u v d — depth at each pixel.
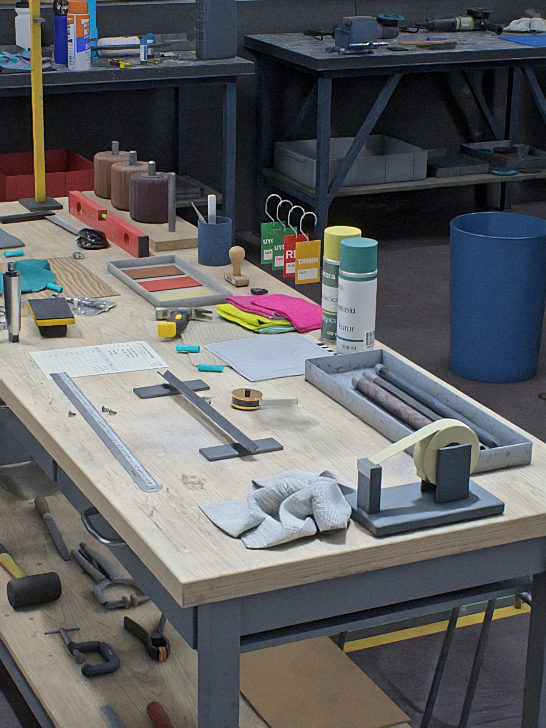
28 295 3.101
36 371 2.698
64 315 2.869
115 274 3.239
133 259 3.298
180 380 2.604
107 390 2.618
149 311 3.027
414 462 2.177
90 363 2.739
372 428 2.480
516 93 7.369
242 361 2.742
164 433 2.445
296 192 6.650
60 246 3.455
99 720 2.851
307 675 3.000
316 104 7.077
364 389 2.596
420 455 2.157
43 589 3.236
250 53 6.867
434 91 7.314
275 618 2.130
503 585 2.345
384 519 2.122
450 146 7.441
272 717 2.860
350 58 6.265
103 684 2.967
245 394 2.552
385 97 6.446
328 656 3.069
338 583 2.157
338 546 2.084
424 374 2.616
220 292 3.134
